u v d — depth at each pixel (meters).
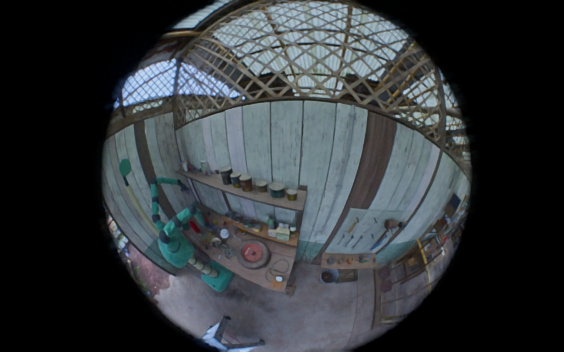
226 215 1.078
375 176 0.555
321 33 0.505
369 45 0.389
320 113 0.507
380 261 1.015
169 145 0.903
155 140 0.644
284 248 1.022
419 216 0.497
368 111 0.415
